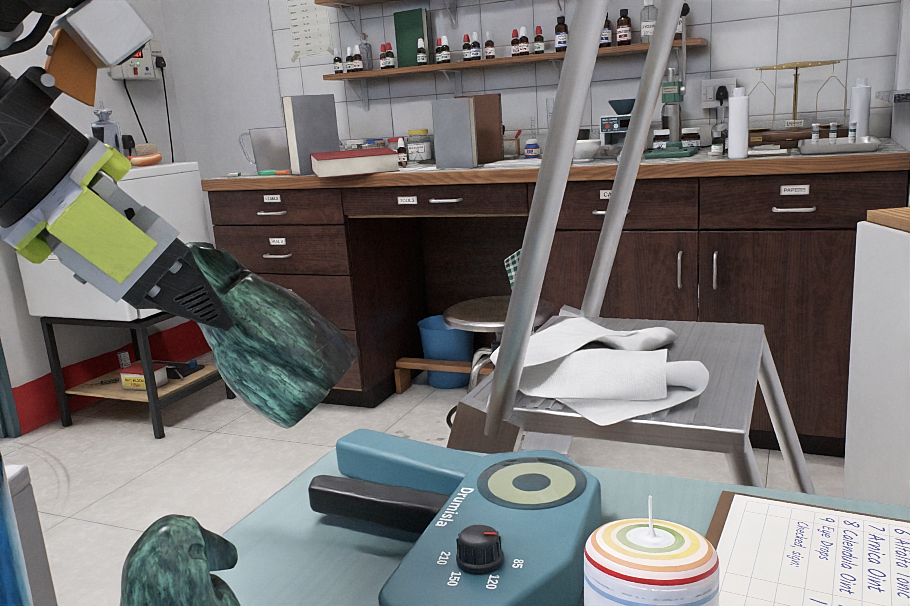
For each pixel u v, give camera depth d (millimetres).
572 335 802
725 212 2106
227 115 3373
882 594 403
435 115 2441
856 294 1605
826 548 445
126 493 2318
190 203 2794
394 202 2500
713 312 2186
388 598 375
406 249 3007
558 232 2307
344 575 459
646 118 879
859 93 2196
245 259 2799
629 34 2543
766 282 2110
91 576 1900
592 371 732
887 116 2392
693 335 861
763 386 888
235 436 2678
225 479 2360
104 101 3108
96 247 297
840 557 436
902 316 1446
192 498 2255
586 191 2242
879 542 448
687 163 2094
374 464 550
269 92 3260
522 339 650
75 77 351
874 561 431
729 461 626
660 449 2352
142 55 3158
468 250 3059
